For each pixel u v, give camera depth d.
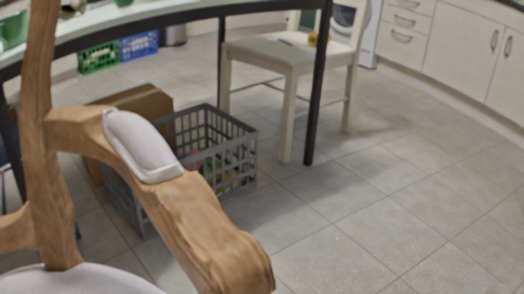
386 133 1.905
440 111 2.243
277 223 1.359
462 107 2.292
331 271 1.238
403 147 1.825
